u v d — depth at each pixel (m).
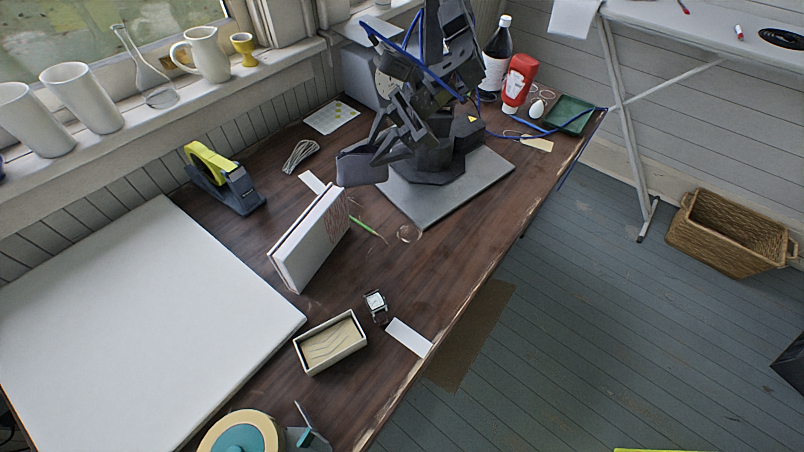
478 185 0.833
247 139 0.954
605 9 1.187
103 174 0.697
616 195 1.875
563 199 1.839
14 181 0.559
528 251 1.620
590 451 1.134
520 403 1.214
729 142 1.541
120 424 0.493
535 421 1.181
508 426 1.168
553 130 0.988
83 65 0.584
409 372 0.571
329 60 1.030
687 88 1.513
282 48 0.868
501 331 1.374
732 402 1.245
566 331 1.385
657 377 1.289
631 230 1.725
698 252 1.594
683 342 1.377
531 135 0.982
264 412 0.526
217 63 0.718
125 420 0.497
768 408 1.238
